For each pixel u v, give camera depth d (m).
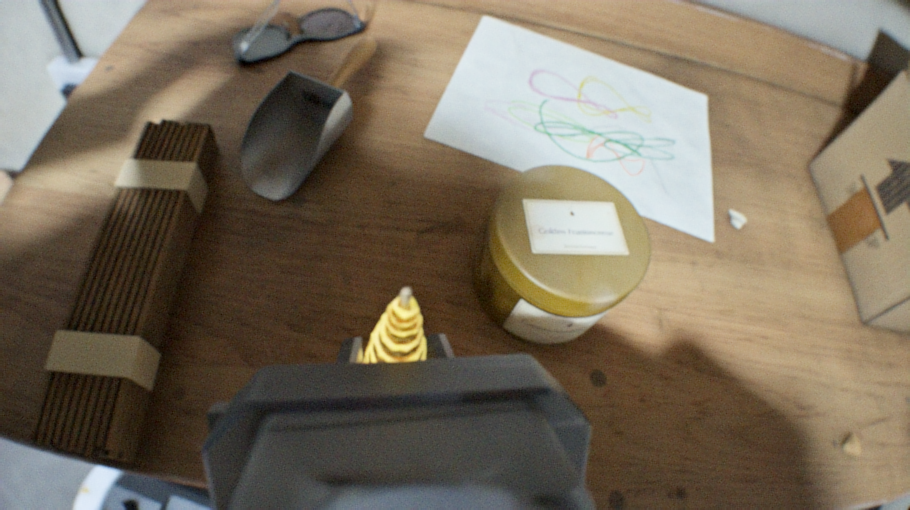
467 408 0.127
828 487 0.291
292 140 0.373
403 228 0.348
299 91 0.366
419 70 0.446
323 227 0.337
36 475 0.872
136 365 0.240
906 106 0.348
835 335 0.362
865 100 0.551
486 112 0.428
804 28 0.501
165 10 0.441
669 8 0.487
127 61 0.395
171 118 0.368
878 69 0.513
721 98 0.513
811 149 0.497
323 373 0.140
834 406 0.326
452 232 0.353
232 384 0.270
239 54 0.407
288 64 0.422
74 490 0.879
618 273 0.265
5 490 0.830
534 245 0.265
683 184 0.421
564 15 0.508
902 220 0.345
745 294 0.368
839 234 0.416
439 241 0.347
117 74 0.385
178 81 0.391
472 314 0.320
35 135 0.754
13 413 0.234
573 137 0.429
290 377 0.137
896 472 0.302
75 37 0.575
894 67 0.518
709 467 0.288
